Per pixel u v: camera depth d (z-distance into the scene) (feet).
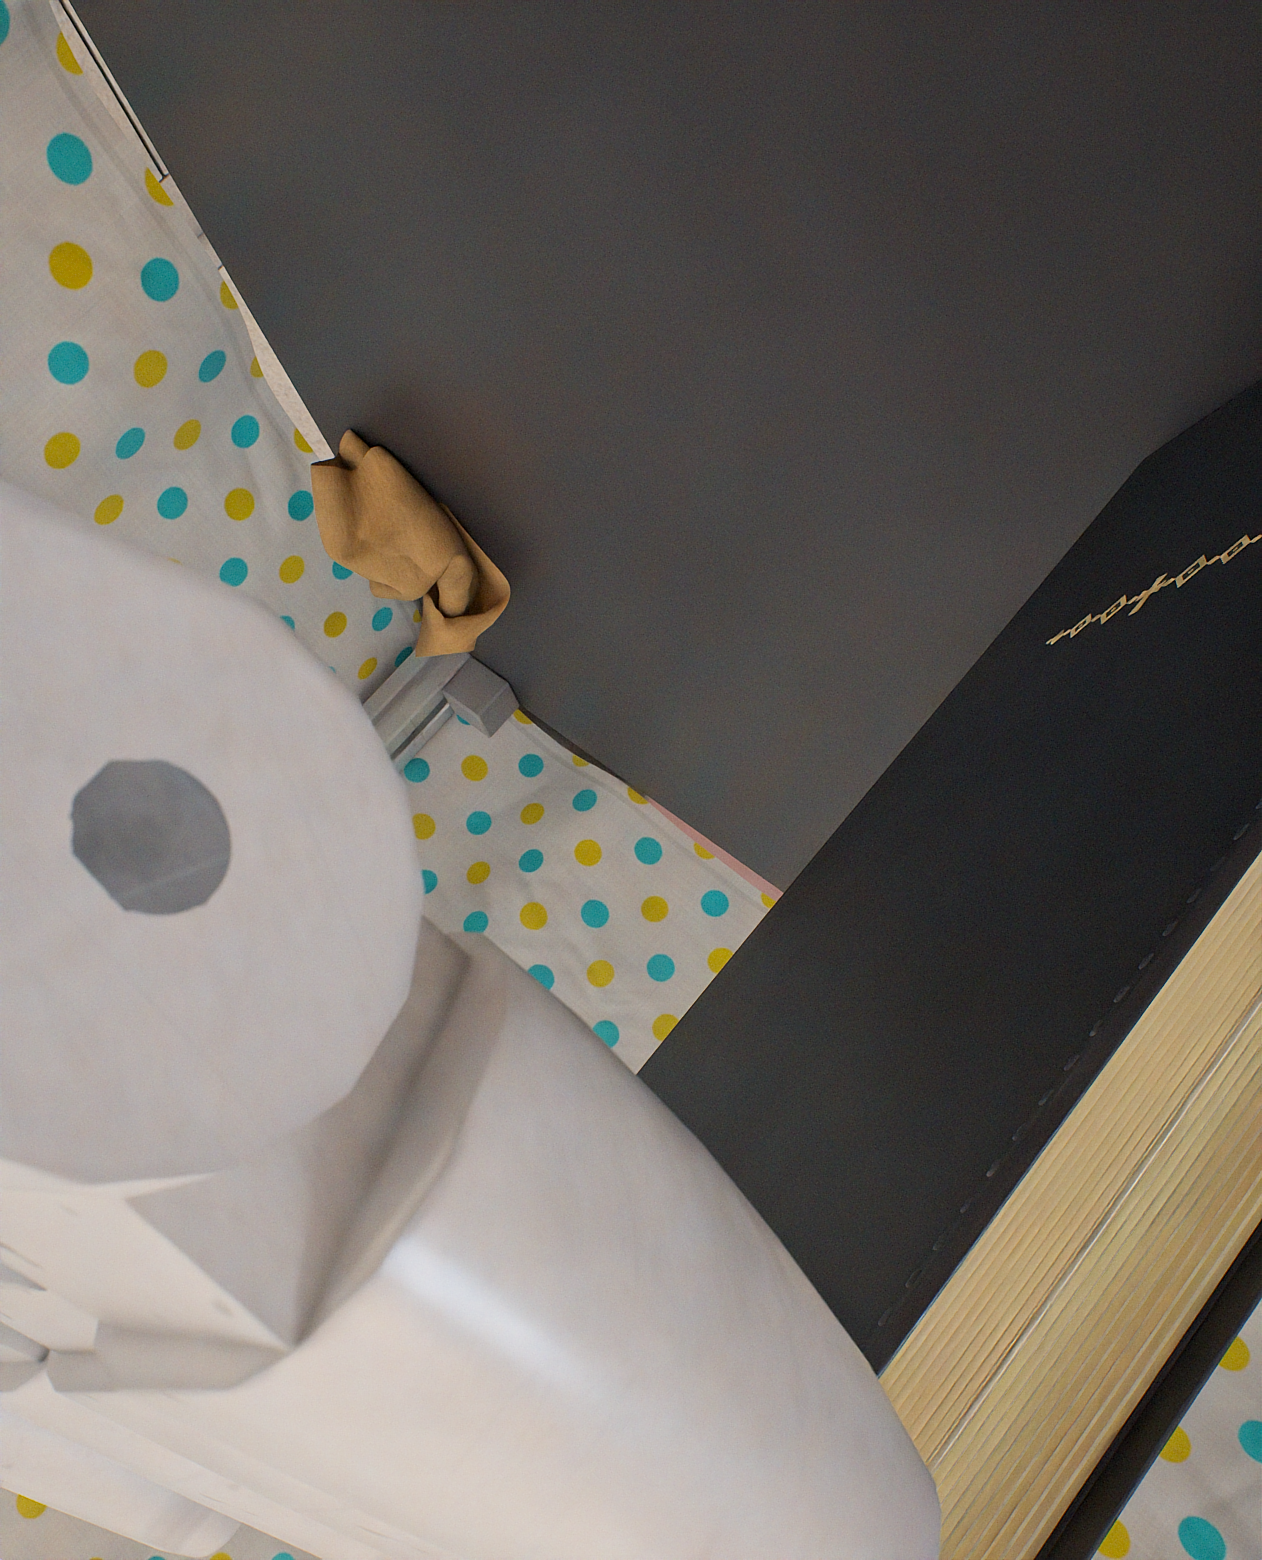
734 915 2.647
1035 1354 0.318
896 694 1.408
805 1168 0.414
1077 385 0.834
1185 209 0.673
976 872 0.491
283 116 1.331
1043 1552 0.306
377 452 1.994
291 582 2.471
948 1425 0.313
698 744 2.106
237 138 1.458
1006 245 0.780
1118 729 0.478
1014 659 0.714
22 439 1.805
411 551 1.974
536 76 0.974
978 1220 0.304
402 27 1.046
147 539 2.184
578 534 1.708
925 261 0.840
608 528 1.613
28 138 1.624
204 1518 0.250
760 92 0.822
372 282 1.520
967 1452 0.313
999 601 1.109
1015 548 1.030
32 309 1.726
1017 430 0.912
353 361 1.794
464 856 2.817
